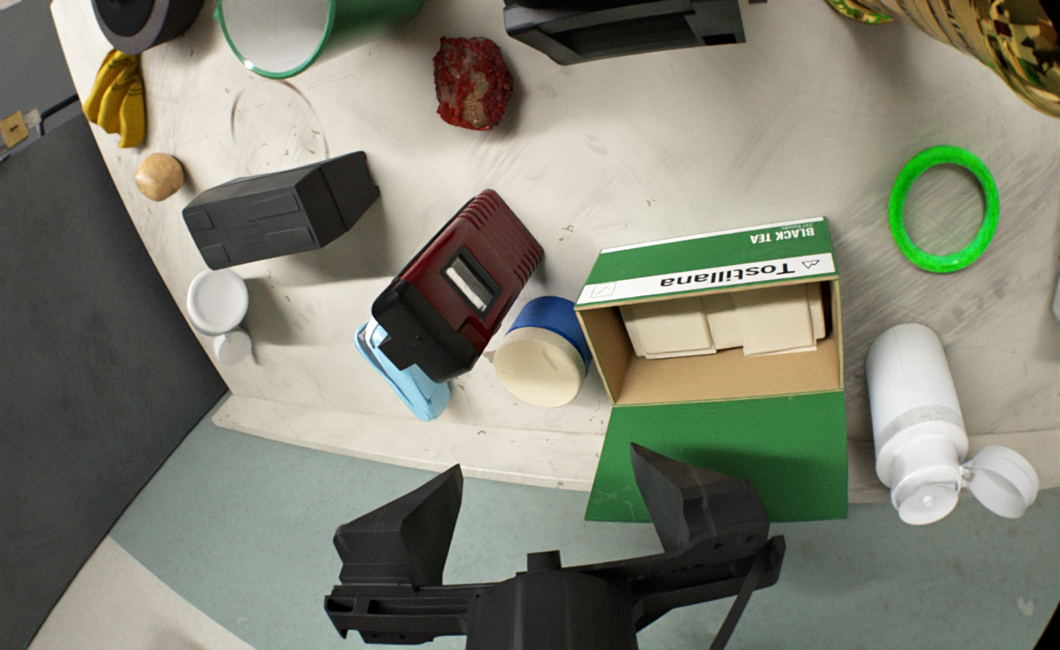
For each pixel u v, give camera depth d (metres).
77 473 0.493
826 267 0.227
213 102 0.380
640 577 0.176
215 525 0.493
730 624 0.141
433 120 0.324
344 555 0.191
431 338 0.265
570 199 0.324
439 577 0.216
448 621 0.174
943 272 0.237
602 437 0.434
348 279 0.443
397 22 0.263
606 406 0.418
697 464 0.271
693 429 0.288
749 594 0.152
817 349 0.286
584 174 0.310
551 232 0.343
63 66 0.939
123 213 0.568
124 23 0.304
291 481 0.523
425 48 0.295
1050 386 0.237
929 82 0.193
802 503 0.226
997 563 0.218
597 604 0.148
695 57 0.244
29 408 0.441
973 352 0.260
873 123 0.221
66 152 0.480
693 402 0.300
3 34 0.736
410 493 0.221
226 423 0.626
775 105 0.241
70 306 0.502
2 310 0.413
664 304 0.307
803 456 0.242
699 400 0.298
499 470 0.439
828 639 0.246
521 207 0.340
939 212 0.228
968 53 0.078
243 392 0.660
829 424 0.246
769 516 0.230
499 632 0.142
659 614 0.185
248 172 0.413
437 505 0.223
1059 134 0.160
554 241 0.346
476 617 0.156
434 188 0.356
